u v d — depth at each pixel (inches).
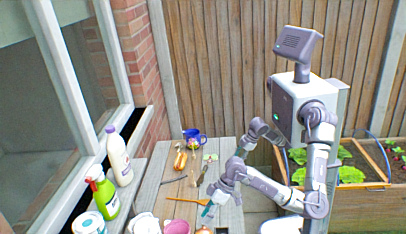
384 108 89.81
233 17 79.51
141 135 61.19
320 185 38.24
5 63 79.68
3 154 95.86
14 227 38.85
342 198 76.08
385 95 87.58
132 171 42.53
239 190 56.15
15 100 85.60
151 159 68.96
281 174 82.02
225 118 95.79
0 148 94.78
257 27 80.56
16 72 80.92
